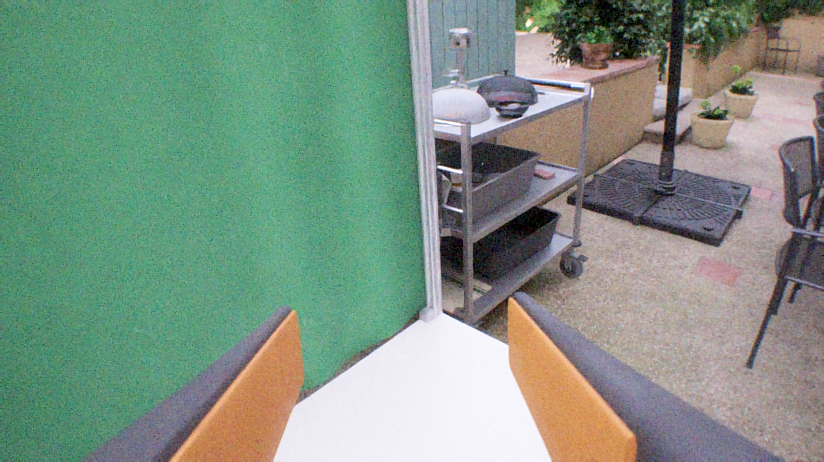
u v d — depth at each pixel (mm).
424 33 595
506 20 3313
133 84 390
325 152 571
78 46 349
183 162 444
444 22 2878
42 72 337
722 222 2601
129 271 432
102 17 355
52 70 341
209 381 64
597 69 3412
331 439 576
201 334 506
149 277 447
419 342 736
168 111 420
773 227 2621
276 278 570
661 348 1813
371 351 1942
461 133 1422
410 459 543
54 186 366
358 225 645
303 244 576
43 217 365
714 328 1882
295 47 496
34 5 318
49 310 385
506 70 1879
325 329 644
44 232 368
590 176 3537
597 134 3474
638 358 1777
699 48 4918
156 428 51
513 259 2014
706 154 3857
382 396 638
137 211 422
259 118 491
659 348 1814
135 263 434
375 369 687
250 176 508
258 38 462
